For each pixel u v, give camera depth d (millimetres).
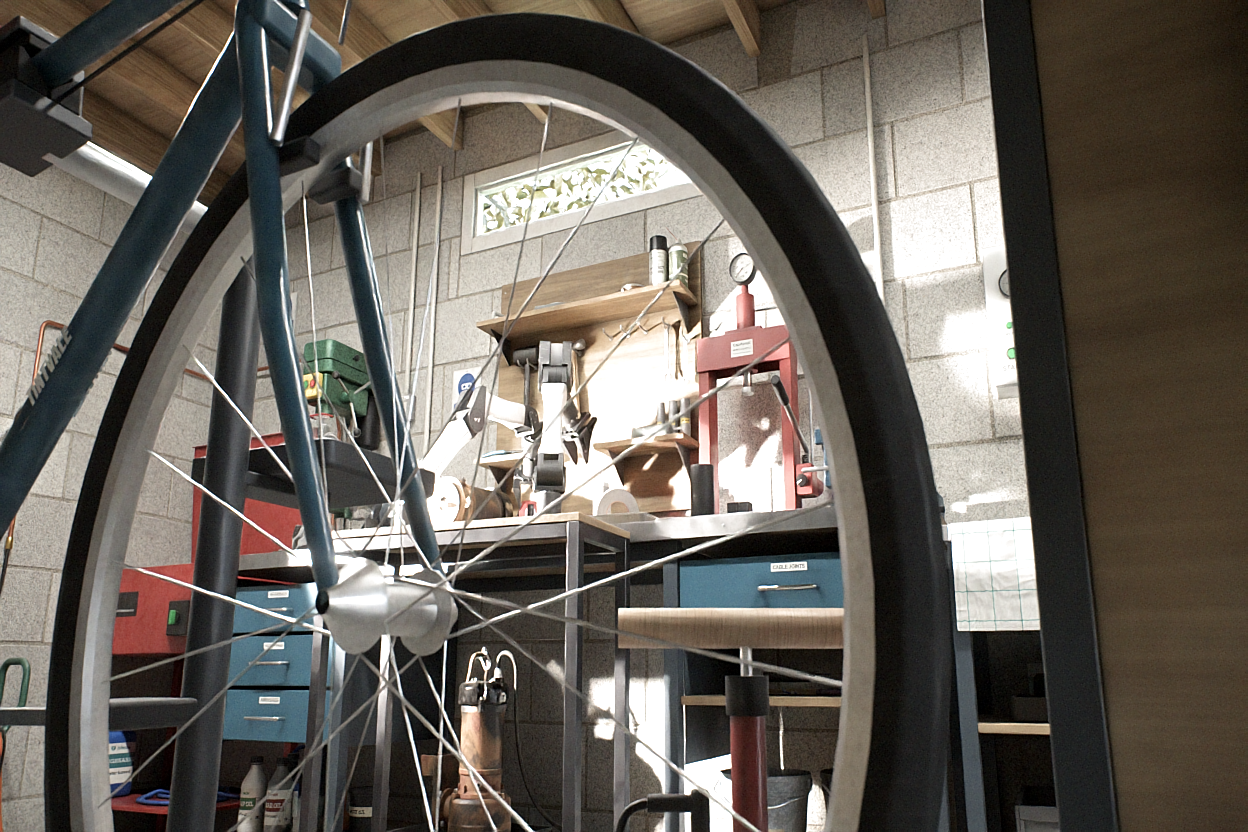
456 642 3145
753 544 2310
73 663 670
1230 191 521
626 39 539
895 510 414
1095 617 511
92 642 672
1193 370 512
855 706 411
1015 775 2312
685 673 2200
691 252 3025
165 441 3778
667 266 3007
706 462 2645
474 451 3304
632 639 824
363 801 2796
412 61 619
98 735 661
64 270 3442
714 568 2175
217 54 3068
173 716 844
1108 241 546
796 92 2981
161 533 3722
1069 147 567
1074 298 548
